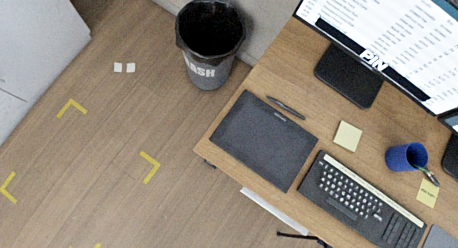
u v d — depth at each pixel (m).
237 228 1.463
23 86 1.315
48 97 1.513
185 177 1.495
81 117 1.508
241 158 0.789
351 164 0.828
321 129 0.843
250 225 1.473
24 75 1.278
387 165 0.834
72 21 1.358
